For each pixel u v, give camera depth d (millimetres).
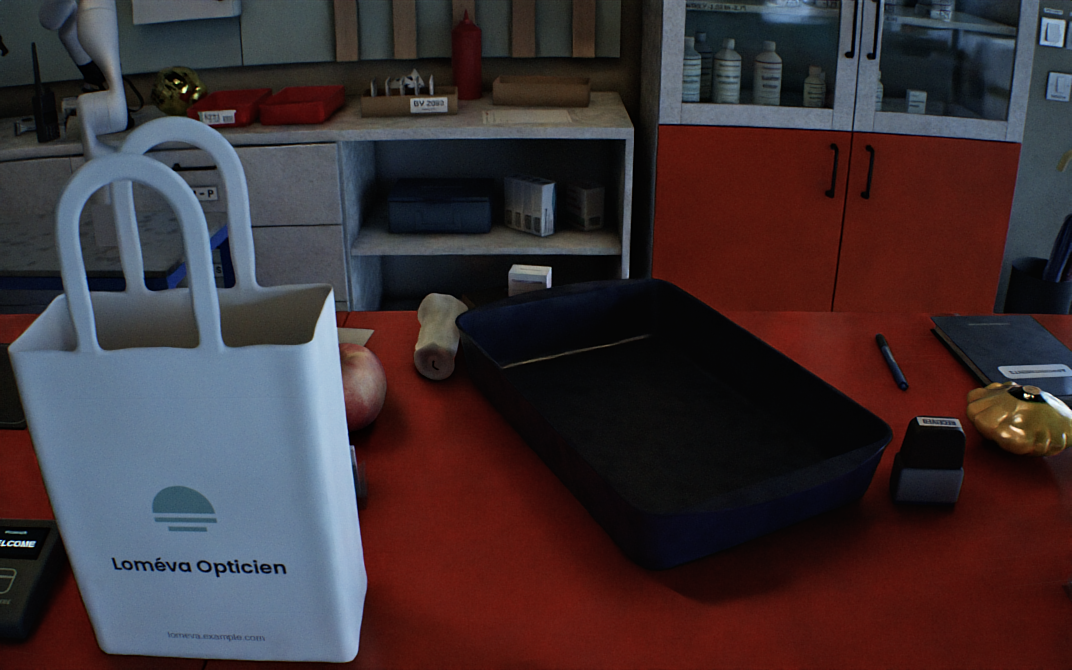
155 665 616
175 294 601
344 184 2189
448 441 905
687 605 692
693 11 2438
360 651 644
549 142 2597
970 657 624
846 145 2192
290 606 607
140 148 556
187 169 2107
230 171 568
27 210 2175
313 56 2472
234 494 565
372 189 2570
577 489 794
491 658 641
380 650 645
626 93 2552
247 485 563
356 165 2330
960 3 2410
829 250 2312
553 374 1023
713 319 1011
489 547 757
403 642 654
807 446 882
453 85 2428
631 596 702
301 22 2429
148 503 565
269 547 584
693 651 647
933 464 782
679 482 836
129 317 606
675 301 1073
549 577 723
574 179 2644
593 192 2354
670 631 666
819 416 869
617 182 2394
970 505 799
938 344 1105
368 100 2227
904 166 2214
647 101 2374
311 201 2186
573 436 907
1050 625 647
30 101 2514
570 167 2629
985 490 819
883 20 2103
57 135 2184
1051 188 2664
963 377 1026
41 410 531
